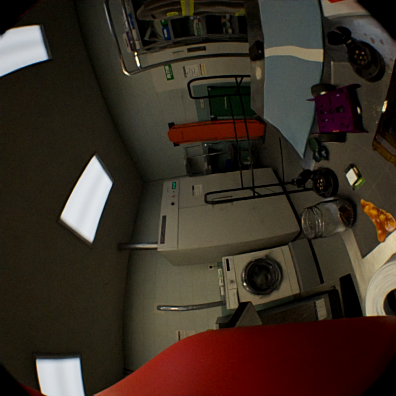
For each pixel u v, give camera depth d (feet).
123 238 8.211
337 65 0.466
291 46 0.800
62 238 3.942
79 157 5.191
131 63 5.400
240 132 8.587
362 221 0.644
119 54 2.145
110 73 5.569
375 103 0.327
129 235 8.965
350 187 0.757
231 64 5.035
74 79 3.999
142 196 11.312
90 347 3.167
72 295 3.622
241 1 1.055
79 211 5.041
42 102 2.723
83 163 5.464
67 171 4.497
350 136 0.651
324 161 1.031
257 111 2.342
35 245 2.725
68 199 4.420
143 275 7.576
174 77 5.510
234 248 6.080
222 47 4.385
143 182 12.368
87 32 3.134
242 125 8.200
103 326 4.458
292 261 4.887
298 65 0.875
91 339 3.455
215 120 8.509
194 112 8.127
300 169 5.365
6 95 1.136
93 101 5.750
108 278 6.030
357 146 0.609
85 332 3.377
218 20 3.825
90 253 5.280
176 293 6.804
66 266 3.812
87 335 3.386
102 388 2.140
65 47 2.616
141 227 9.584
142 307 6.437
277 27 0.778
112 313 5.401
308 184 4.949
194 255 6.439
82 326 3.398
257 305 5.819
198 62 4.988
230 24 3.578
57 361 1.479
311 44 0.560
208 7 1.345
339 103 0.551
